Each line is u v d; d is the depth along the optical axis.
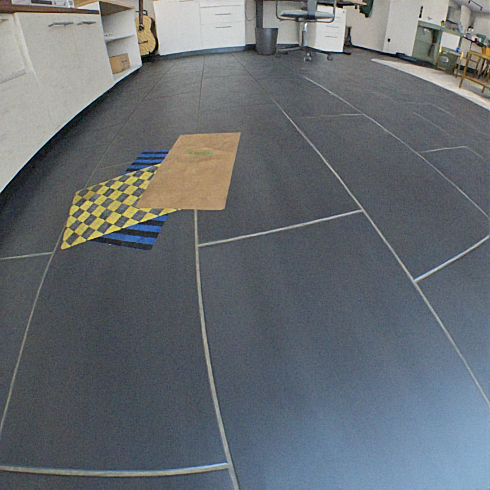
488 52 1.306
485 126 0.912
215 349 0.223
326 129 0.685
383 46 3.291
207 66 1.622
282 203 0.424
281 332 0.245
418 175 0.512
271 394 0.187
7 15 0.278
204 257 0.325
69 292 0.243
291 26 2.765
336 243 0.354
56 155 0.564
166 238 0.347
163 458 0.117
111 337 0.210
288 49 1.938
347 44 3.969
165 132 0.658
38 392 0.125
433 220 0.393
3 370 0.124
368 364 0.210
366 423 0.156
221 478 0.111
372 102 0.955
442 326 0.235
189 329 0.239
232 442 0.142
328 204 0.425
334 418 0.164
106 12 1.185
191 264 0.314
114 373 0.177
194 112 0.788
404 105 0.976
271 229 0.375
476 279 0.285
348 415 0.166
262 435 0.151
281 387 0.193
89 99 0.803
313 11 1.557
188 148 0.573
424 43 3.663
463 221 0.390
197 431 0.147
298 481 0.112
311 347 0.230
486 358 0.186
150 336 0.223
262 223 0.384
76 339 0.194
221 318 0.255
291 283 0.299
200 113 0.778
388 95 1.092
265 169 0.507
